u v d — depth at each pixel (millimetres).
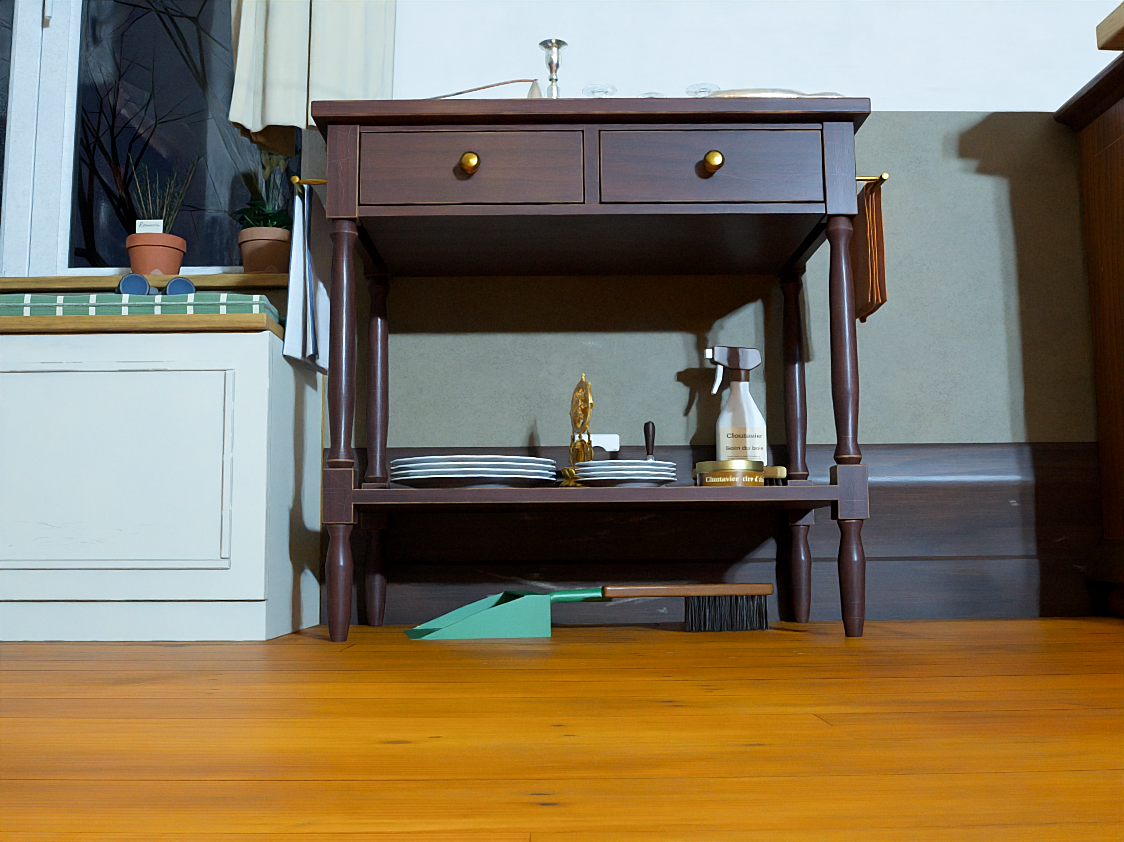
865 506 1701
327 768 684
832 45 2248
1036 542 2123
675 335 2180
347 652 1502
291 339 1837
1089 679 1098
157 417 1729
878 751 724
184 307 1764
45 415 1729
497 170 1760
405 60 2242
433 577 2108
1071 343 2180
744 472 1780
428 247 1936
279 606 1791
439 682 1144
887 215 2208
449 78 2238
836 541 2123
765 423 2161
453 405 2163
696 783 632
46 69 2537
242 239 2273
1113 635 1641
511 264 2055
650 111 1743
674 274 2147
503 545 2121
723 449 2037
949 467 2141
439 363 2173
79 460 1721
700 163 1762
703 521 2127
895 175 2218
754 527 2125
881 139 2226
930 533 2125
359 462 2140
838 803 576
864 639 1643
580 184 1758
